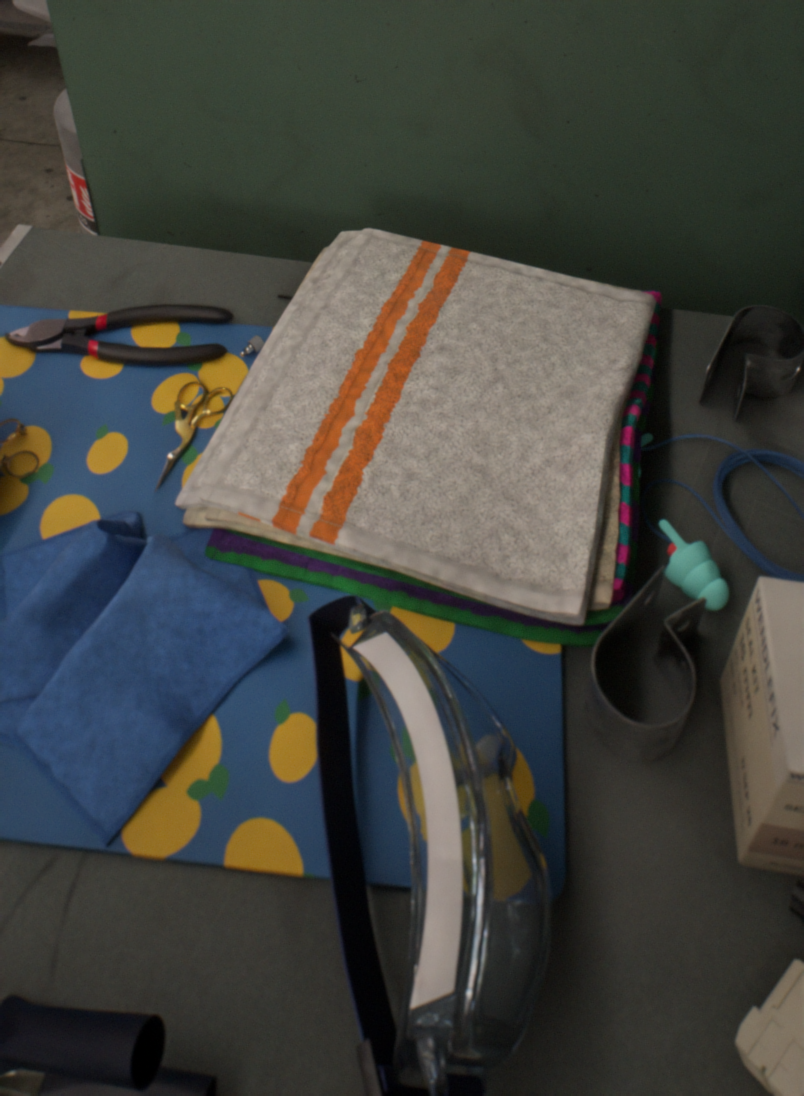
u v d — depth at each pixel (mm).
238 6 789
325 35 790
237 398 659
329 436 614
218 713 504
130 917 436
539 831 463
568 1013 412
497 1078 395
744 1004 415
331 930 434
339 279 737
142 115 870
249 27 798
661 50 747
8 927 433
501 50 771
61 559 529
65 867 451
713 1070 398
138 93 856
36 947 427
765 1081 386
